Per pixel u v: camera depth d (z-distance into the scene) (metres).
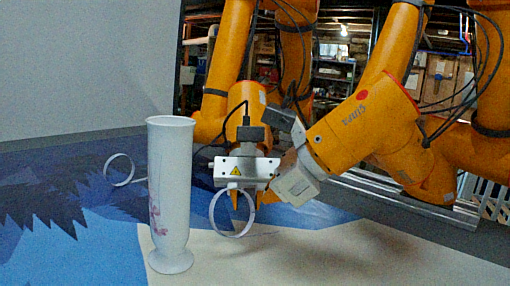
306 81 0.872
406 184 0.420
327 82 5.793
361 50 5.244
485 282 0.398
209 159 0.945
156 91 1.357
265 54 6.273
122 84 1.207
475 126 0.507
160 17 1.260
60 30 0.935
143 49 1.241
